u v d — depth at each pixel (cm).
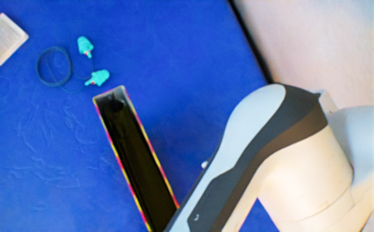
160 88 119.8
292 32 103.3
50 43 122.2
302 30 98.1
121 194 113.2
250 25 127.0
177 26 124.0
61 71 120.4
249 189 46.7
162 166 115.0
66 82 119.7
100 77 117.4
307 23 94.7
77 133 116.6
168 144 116.4
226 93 119.9
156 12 124.9
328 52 90.8
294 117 49.0
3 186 113.0
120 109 97.0
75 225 111.1
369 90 81.3
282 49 112.3
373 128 54.5
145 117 117.9
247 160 47.4
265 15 114.3
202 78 120.7
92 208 112.2
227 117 118.3
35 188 113.1
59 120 117.3
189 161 115.5
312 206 51.2
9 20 122.6
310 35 95.5
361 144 55.1
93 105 118.4
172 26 124.0
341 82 90.2
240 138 49.8
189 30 123.8
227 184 46.4
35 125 116.9
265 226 111.9
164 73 120.8
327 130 51.7
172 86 120.0
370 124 55.0
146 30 123.6
